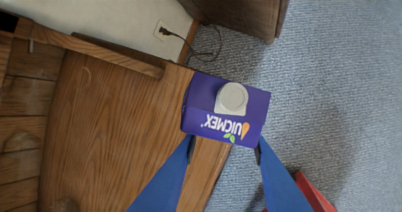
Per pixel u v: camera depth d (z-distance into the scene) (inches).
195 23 49.14
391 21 37.96
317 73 44.20
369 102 40.67
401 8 36.53
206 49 50.64
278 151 46.44
